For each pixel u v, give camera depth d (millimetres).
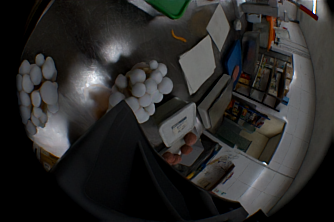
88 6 78
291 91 1467
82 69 105
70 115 96
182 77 263
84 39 94
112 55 135
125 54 150
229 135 4582
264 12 286
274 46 2497
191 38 239
